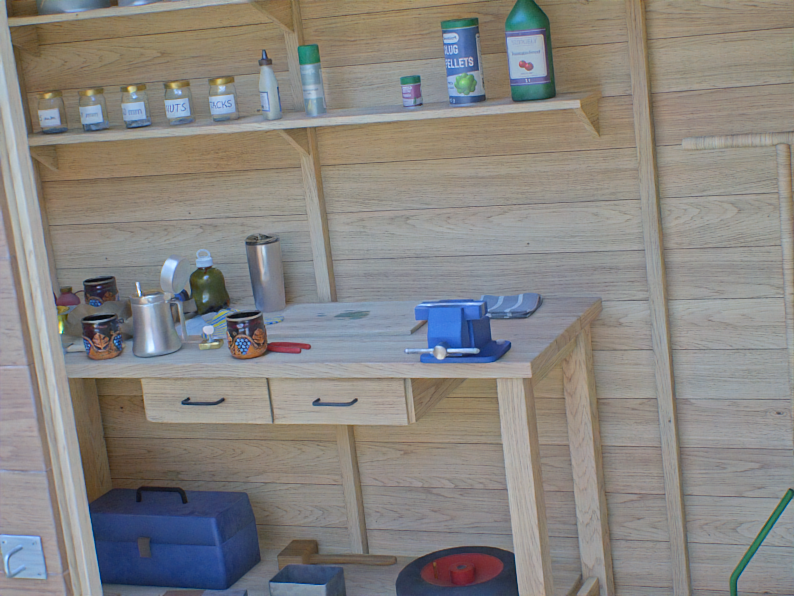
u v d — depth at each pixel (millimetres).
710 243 3644
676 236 3671
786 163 3175
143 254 4237
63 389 1764
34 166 4277
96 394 4330
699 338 3708
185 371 3572
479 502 4032
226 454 4290
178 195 4152
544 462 3936
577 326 3550
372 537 4178
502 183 3802
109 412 4404
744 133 3555
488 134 3785
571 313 3606
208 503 4065
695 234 3653
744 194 3589
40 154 4157
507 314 3620
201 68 4036
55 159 4217
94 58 4149
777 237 3583
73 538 1793
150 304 3642
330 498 4198
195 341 3764
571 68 3670
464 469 4026
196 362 3563
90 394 4304
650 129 3599
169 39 4051
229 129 3814
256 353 3531
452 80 3617
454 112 3585
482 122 3784
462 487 4040
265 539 4308
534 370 3268
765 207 3577
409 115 3629
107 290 4130
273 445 4226
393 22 3809
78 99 4198
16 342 1722
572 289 3799
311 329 3693
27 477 1761
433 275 3929
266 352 3578
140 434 4382
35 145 4138
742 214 3600
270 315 3942
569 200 3748
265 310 3971
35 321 1740
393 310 3787
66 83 4200
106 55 4133
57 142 4010
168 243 4199
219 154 4076
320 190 3972
